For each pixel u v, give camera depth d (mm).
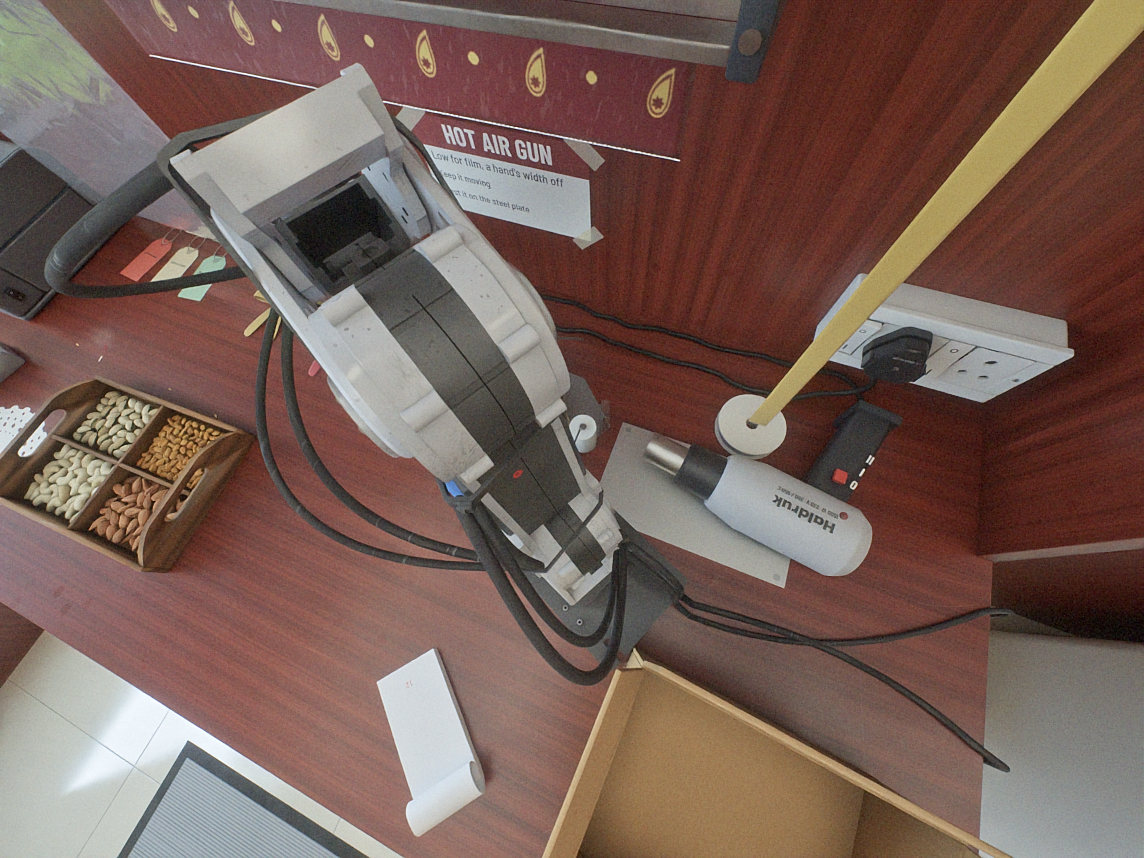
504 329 143
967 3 246
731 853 387
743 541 491
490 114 273
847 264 421
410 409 134
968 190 212
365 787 429
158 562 513
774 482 437
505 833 407
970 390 451
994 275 376
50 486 563
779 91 317
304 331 152
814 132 332
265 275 156
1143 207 296
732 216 423
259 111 548
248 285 702
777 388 421
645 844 394
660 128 241
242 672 479
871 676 433
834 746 414
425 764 423
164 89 582
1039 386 462
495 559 201
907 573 467
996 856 224
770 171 371
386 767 434
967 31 255
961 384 449
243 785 1173
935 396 535
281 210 145
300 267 181
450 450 150
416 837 411
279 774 439
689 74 212
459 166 501
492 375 146
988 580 459
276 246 164
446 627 481
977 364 419
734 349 581
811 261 433
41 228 684
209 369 642
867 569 471
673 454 477
